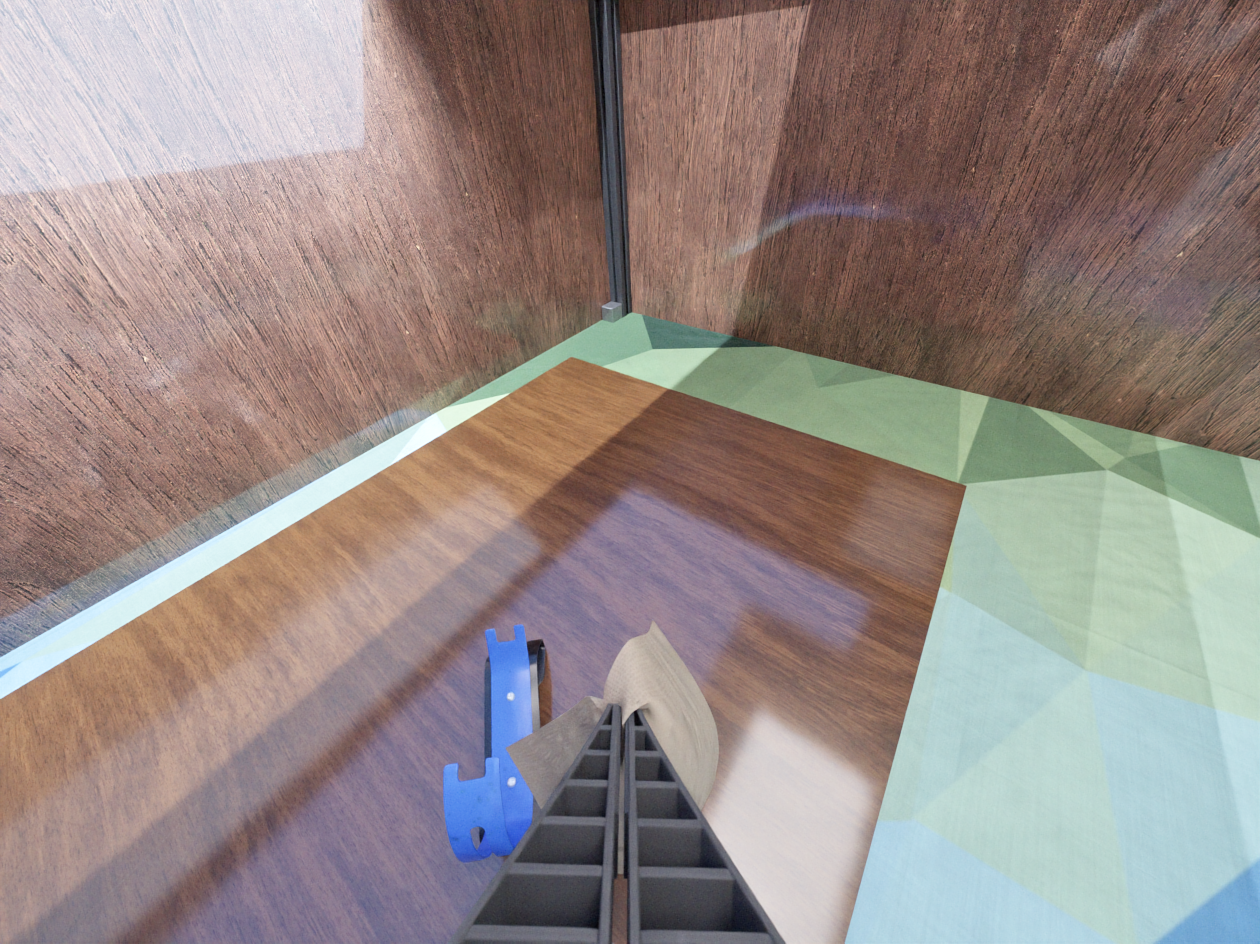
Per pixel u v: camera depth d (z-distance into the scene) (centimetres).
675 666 24.6
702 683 42.0
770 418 74.3
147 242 46.0
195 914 31.9
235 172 49.2
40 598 49.7
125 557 54.2
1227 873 30.6
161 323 49.1
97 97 40.3
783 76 67.7
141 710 43.3
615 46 78.4
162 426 52.4
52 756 40.6
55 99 38.7
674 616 47.5
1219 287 53.9
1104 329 62.0
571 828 10.6
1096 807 33.7
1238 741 36.3
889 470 62.6
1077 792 34.4
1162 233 54.2
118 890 33.2
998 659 42.4
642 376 87.6
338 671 45.1
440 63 61.0
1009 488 59.1
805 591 48.8
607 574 52.1
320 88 52.2
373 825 35.3
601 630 46.8
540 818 10.7
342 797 36.8
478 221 74.2
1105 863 31.3
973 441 66.7
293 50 49.2
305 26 49.2
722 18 68.2
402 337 71.4
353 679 44.4
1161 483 58.1
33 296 41.6
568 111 80.0
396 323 69.8
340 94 53.8
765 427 72.0
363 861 33.6
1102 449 63.7
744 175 78.9
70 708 43.9
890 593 48.0
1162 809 33.4
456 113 65.1
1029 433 67.4
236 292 53.1
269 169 51.3
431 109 62.3
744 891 8.9
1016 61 53.5
